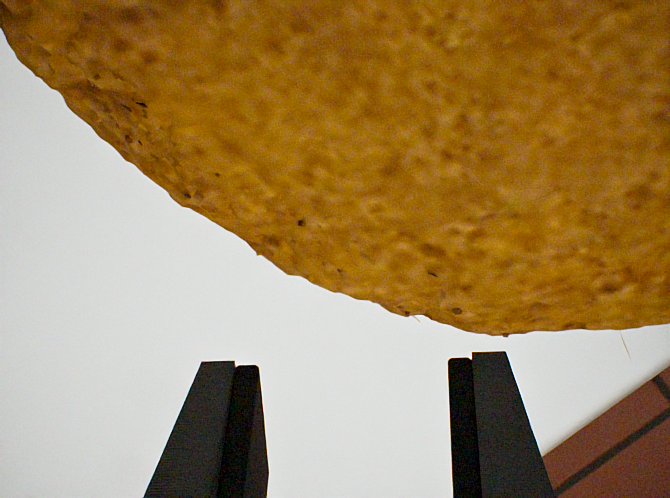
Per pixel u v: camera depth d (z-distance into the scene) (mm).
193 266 329
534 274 252
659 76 235
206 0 235
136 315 331
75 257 327
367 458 344
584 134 239
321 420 341
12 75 315
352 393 339
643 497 1371
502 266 252
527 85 236
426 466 345
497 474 127
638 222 246
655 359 340
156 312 331
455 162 241
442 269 254
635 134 238
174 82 242
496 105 238
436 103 238
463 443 133
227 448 135
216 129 245
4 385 335
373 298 263
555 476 1361
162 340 333
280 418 340
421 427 342
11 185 322
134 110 249
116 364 335
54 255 327
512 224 246
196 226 326
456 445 133
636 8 231
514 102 237
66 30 245
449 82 237
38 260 327
